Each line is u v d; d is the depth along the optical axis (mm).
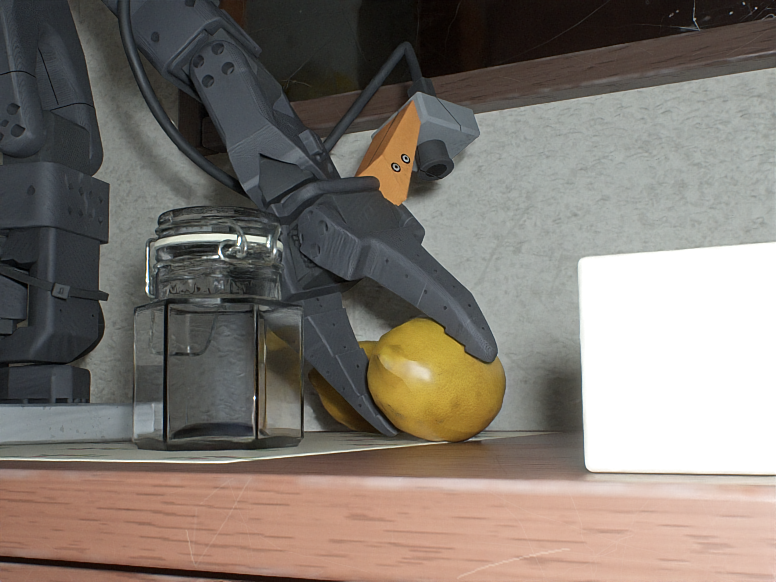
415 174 665
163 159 765
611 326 208
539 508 191
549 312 614
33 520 249
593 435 207
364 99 481
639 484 184
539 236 622
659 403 202
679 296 202
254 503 220
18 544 251
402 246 390
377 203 410
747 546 173
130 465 264
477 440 423
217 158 741
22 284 459
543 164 625
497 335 628
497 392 392
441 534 199
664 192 589
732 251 199
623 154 602
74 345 454
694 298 201
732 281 198
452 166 459
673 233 584
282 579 236
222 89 412
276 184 419
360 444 389
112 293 775
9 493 254
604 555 184
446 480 201
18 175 433
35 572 263
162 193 762
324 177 424
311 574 212
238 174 412
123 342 765
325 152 427
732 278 198
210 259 351
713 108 581
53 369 452
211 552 224
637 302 206
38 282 432
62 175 437
